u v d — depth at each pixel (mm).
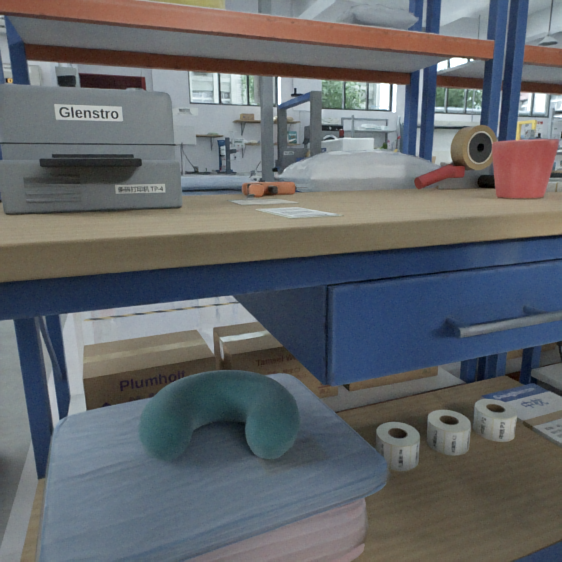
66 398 1489
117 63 1353
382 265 522
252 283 468
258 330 1529
